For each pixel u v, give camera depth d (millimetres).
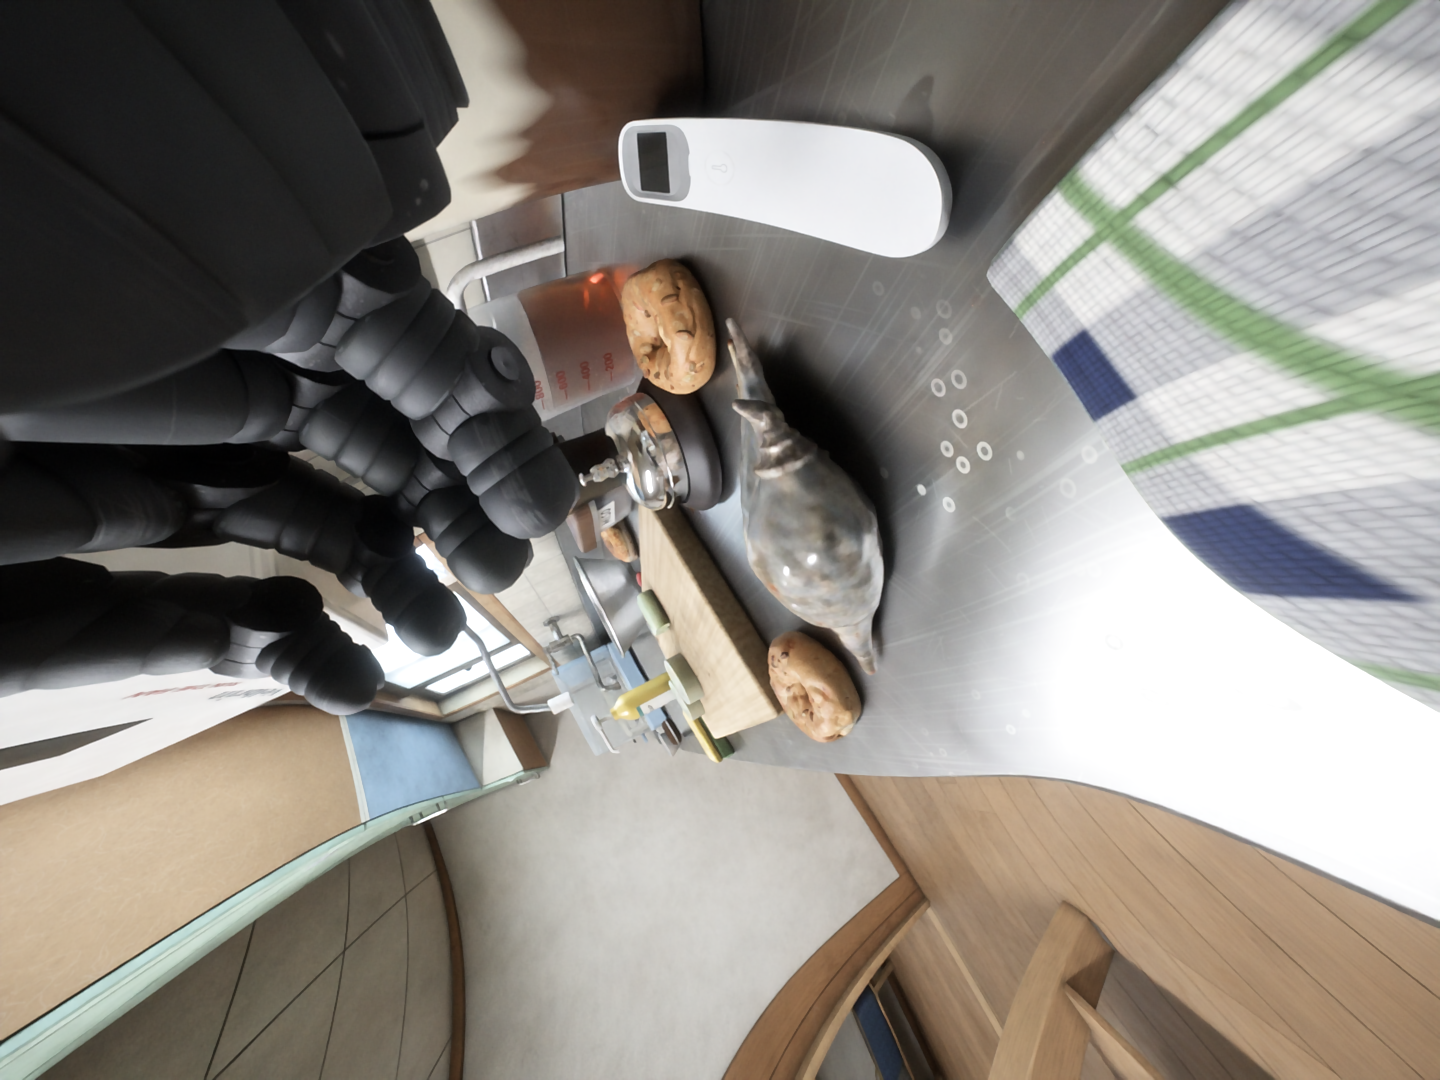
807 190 117
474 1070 1915
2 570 53
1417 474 58
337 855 1128
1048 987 1193
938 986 2854
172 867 723
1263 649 88
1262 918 895
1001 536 145
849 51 107
